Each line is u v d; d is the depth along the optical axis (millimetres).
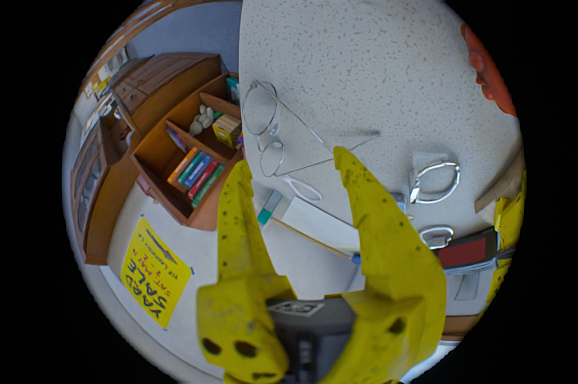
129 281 324
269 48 81
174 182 536
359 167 53
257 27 65
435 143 75
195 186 539
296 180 239
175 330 311
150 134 507
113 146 555
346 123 113
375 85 74
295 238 797
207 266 615
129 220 525
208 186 549
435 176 95
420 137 81
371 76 70
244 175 67
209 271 606
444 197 95
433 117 62
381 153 117
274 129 131
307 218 394
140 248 492
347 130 119
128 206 555
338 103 101
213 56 725
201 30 539
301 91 107
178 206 507
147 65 606
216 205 581
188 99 652
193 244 642
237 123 762
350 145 131
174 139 653
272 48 81
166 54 735
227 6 357
